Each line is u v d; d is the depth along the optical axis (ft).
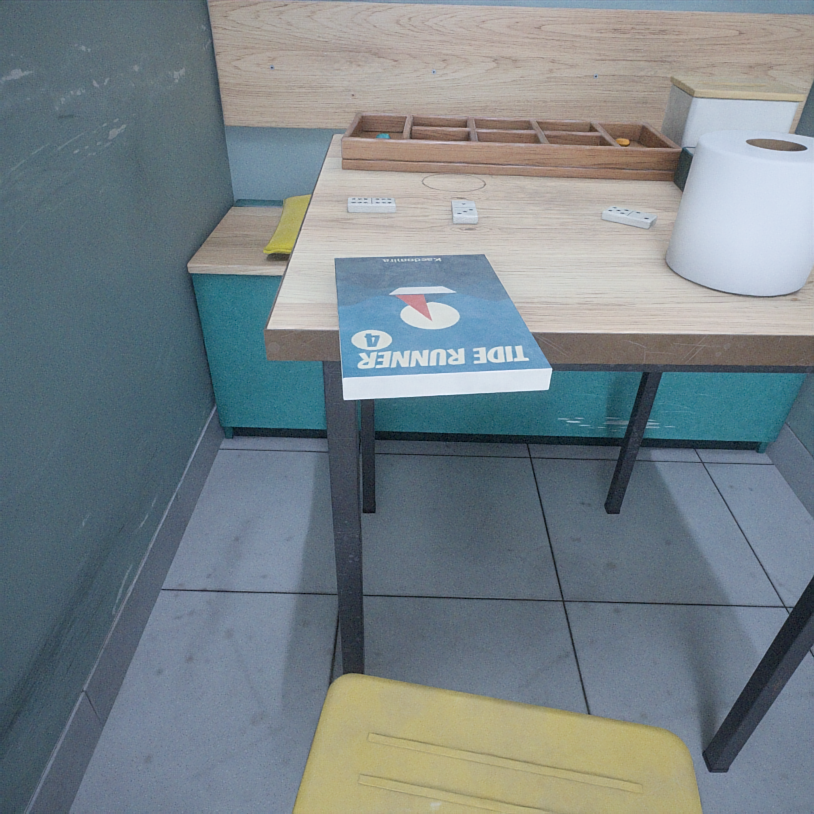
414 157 2.402
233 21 4.187
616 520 4.191
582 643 3.417
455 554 3.917
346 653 2.274
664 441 4.806
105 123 2.873
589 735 1.539
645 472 4.602
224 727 2.998
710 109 2.466
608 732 1.545
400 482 4.455
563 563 3.876
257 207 4.796
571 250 1.791
